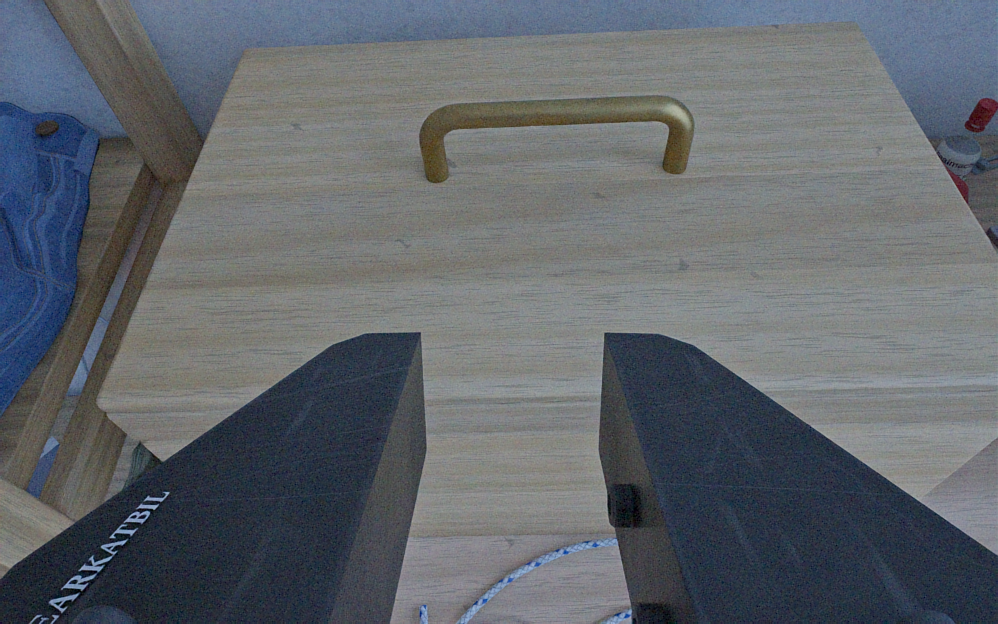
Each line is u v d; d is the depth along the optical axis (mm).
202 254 258
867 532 71
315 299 242
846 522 72
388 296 241
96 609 54
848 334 222
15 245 367
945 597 62
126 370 226
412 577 321
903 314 225
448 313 235
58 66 425
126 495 77
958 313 225
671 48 328
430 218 264
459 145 290
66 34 369
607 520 312
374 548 80
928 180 264
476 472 265
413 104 310
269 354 228
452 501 291
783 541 69
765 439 87
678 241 250
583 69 321
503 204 267
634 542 90
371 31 414
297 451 85
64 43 412
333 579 64
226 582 64
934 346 217
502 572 320
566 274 243
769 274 239
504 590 315
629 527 92
